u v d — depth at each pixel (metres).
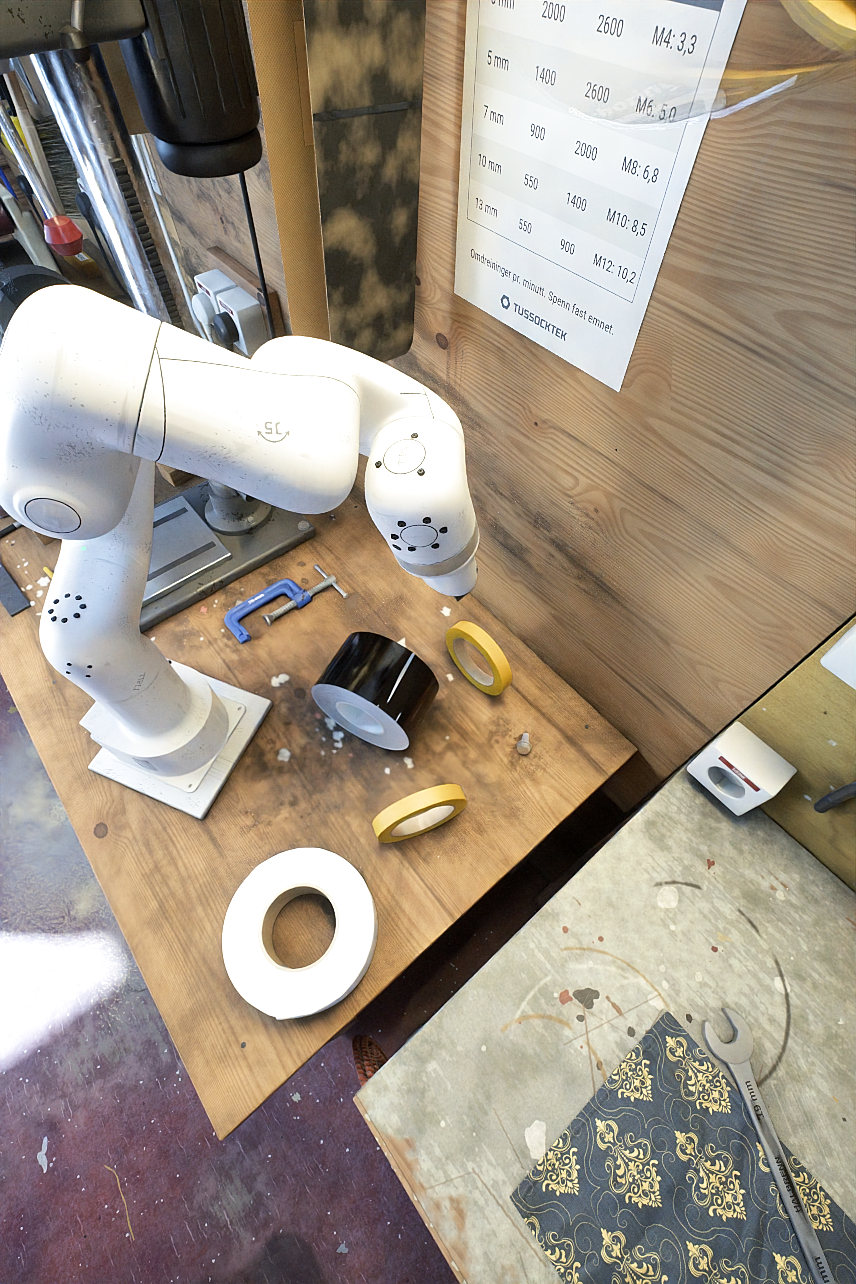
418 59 0.408
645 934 0.540
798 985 0.518
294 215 0.493
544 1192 0.441
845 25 0.222
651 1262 0.420
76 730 0.748
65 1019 1.300
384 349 0.563
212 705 0.676
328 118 0.396
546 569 0.681
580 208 0.404
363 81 0.395
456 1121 0.464
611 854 0.579
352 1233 1.112
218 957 0.606
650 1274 0.417
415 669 0.658
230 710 0.745
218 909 0.631
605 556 0.585
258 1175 1.157
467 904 0.635
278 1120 1.204
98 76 0.483
